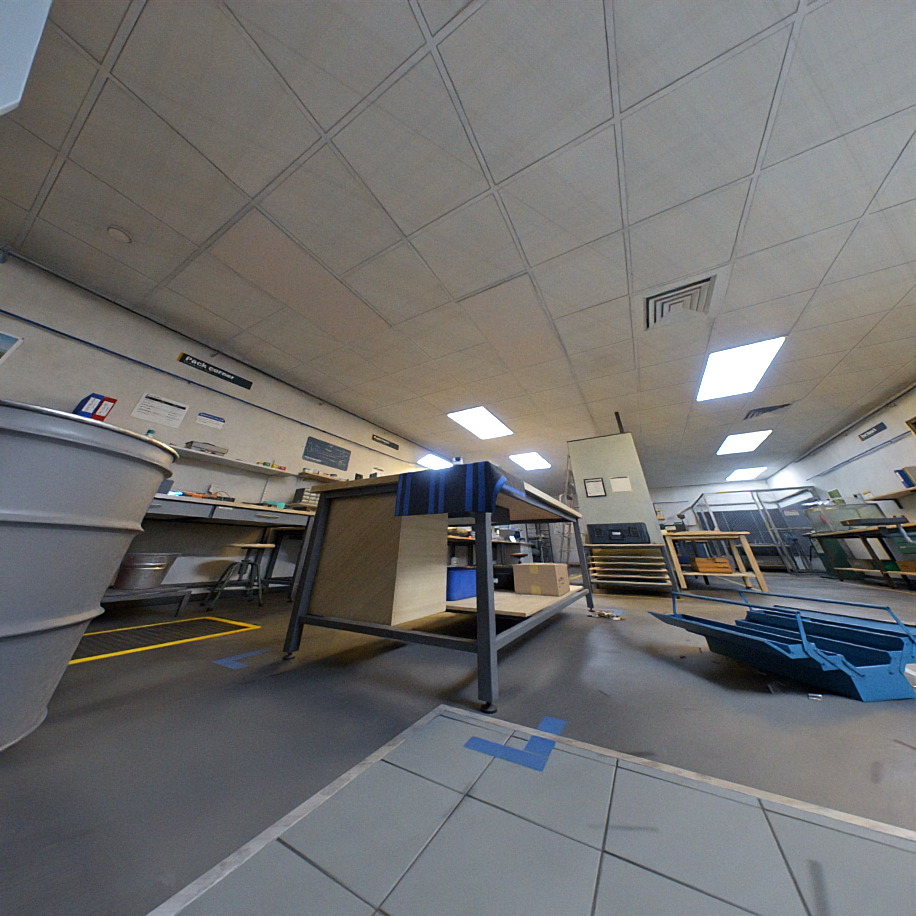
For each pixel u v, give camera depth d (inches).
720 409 166.78
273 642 52.58
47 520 25.67
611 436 164.41
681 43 47.29
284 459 131.60
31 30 15.84
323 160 61.71
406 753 23.81
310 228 74.72
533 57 48.71
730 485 333.00
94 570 29.53
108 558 31.00
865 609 88.25
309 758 23.16
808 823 17.84
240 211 71.01
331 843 16.43
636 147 59.42
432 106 54.14
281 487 127.48
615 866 15.33
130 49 48.19
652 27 45.87
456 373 134.82
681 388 145.85
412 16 45.07
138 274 87.47
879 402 158.62
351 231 75.37
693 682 37.32
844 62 49.01
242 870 15.03
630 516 143.79
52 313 84.40
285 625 64.71
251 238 76.83
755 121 55.75
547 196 67.69
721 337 111.38
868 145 58.92
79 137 58.50
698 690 35.14
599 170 63.03
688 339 112.51
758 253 80.12
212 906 13.50
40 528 25.51
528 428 193.90
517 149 59.84
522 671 40.43
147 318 98.24
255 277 87.77
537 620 46.16
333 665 42.13
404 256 81.63
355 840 16.61
